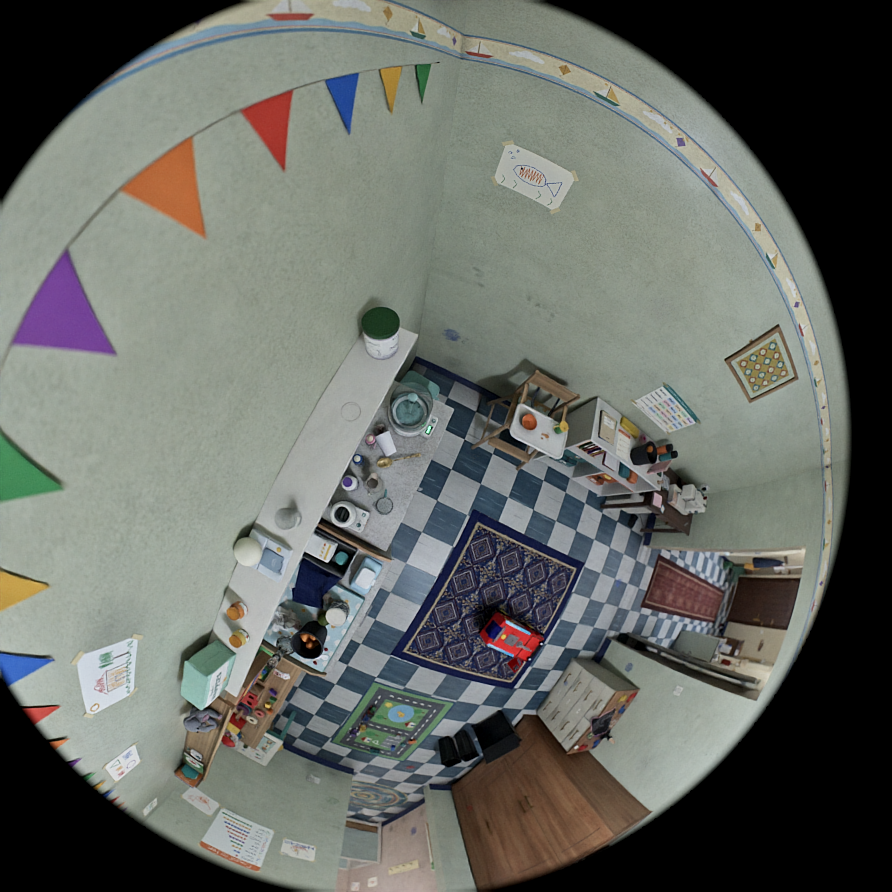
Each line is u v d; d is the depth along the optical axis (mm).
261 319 442
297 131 204
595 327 1093
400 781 1299
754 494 675
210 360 369
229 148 150
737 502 876
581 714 1060
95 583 197
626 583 1942
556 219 713
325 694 1712
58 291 73
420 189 683
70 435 150
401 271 991
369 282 788
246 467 627
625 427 1445
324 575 1212
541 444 1533
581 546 2077
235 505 636
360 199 472
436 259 1280
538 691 1674
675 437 1252
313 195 349
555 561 2049
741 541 687
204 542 535
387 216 628
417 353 2352
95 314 137
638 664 1134
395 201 608
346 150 316
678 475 1523
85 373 153
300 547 772
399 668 1816
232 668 632
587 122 239
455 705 1685
